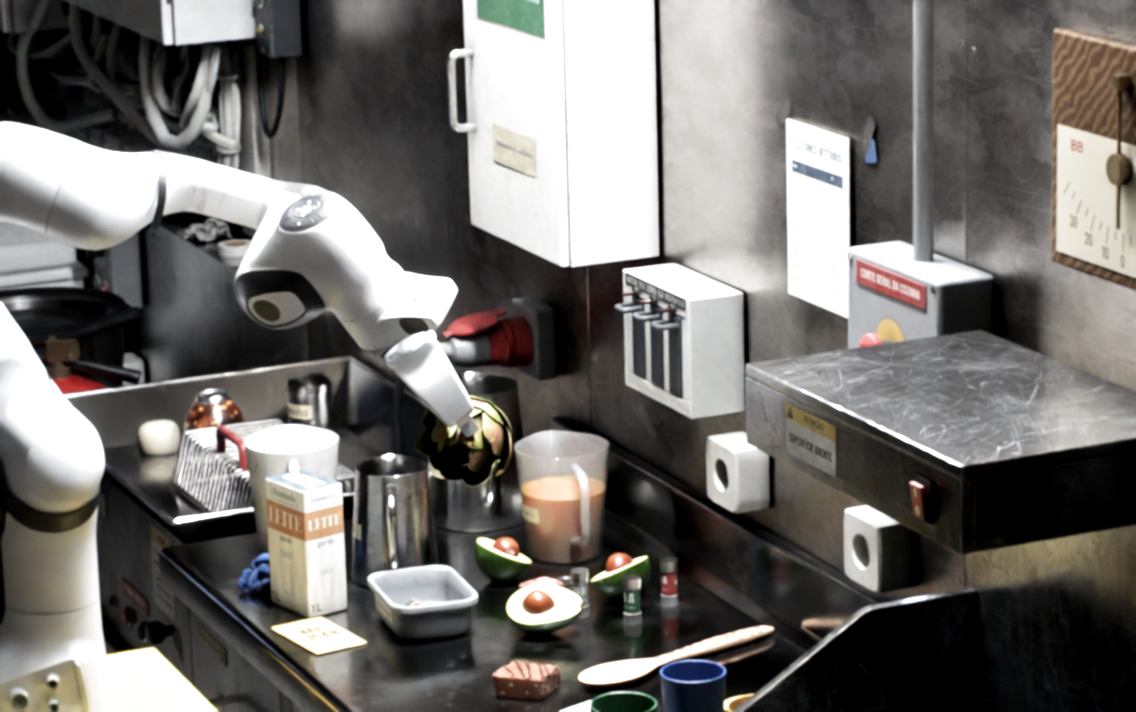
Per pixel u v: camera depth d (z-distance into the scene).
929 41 3.563
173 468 5.093
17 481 3.852
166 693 4.068
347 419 5.297
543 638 4.069
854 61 3.786
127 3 5.612
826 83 3.853
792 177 3.946
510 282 4.794
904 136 3.704
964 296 3.543
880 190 3.769
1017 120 3.480
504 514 4.495
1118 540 3.192
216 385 5.329
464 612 4.070
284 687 4.037
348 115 5.318
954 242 3.632
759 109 4.013
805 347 3.982
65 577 3.925
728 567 4.199
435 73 4.954
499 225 4.432
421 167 5.054
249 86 5.648
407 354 3.744
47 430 3.826
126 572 5.078
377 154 5.219
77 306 5.887
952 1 3.572
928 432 3.037
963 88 3.574
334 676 3.958
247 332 5.583
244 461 4.776
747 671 3.937
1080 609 3.271
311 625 4.129
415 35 5.007
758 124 4.020
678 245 4.268
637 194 4.283
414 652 4.033
